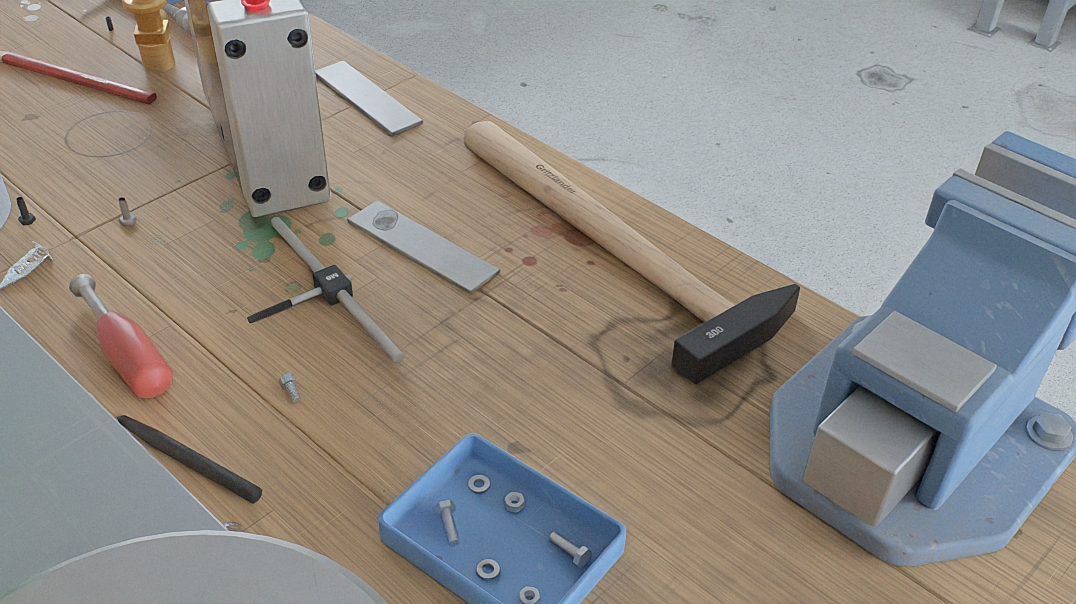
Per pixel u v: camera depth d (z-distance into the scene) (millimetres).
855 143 2484
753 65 2733
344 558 586
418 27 2840
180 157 857
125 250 772
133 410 661
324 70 952
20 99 913
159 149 864
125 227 791
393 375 687
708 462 640
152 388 658
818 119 2555
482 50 2760
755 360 704
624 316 732
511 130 896
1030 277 589
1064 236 586
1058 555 598
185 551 191
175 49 980
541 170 818
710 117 2552
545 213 814
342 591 186
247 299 737
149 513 262
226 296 738
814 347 714
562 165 861
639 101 2597
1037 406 658
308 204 795
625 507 615
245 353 699
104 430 281
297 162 769
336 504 612
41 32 997
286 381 668
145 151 862
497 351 705
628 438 653
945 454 570
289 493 617
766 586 579
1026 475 618
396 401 671
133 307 728
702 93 2630
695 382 685
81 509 262
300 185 782
